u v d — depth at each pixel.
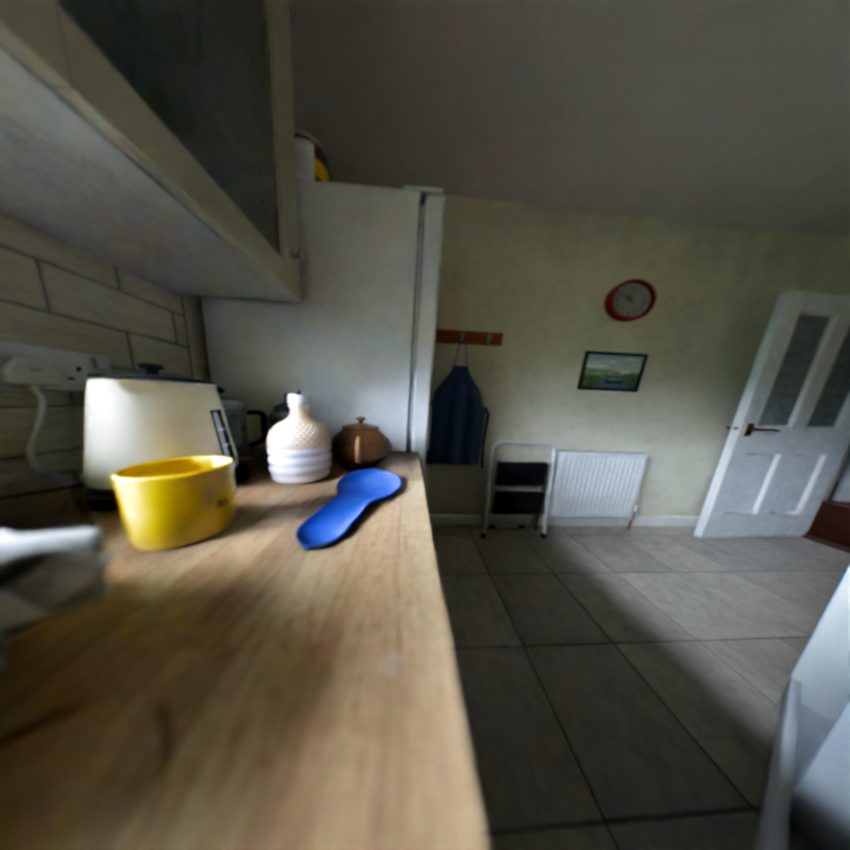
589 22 0.626
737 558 1.309
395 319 0.614
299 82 0.767
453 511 1.543
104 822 0.075
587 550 1.330
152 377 0.289
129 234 0.344
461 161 0.996
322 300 0.595
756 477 1.439
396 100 0.803
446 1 0.602
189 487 0.203
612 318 1.337
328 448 0.393
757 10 0.598
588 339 1.354
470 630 0.830
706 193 1.098
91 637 0.131
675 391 1.455
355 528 0.253
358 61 0.715
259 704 0.105
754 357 1.438
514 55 0.690
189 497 0.205
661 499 1.620
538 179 1.062
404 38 0.666
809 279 1.356
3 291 0.319
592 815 0.461
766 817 0.407
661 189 1.087
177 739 0.093
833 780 0.380
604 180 1.055
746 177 1.017
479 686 0.665
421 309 0.614
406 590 0.172
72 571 0.107
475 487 1.515
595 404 1.442
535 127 0.865
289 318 0.599
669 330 1.371
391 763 0.089
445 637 0.138
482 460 1.433
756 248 1.301
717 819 0.462
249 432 0.655
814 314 1.232
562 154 0.954
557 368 1.380
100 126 0.206
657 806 0.474
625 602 0.977
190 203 0.285
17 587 0.093
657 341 1.381
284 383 0.632
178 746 0.092
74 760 0.087
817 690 0.572
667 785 0.502
